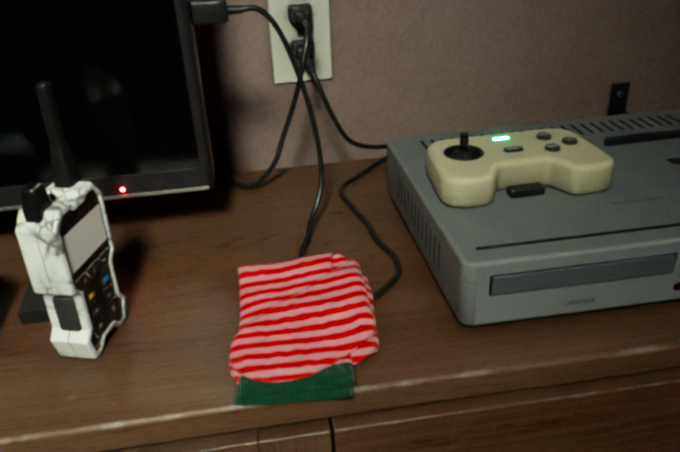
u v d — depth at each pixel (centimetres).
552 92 86.4
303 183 74.8
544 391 48.5
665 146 63.7
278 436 45.9
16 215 71.2
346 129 84.6
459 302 49.8
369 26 78.9
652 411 49.9
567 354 47.8
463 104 85.4
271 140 83.8
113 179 59.1
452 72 83.1
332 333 49.5
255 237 64.6
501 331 50.4
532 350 48.4
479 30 81.1
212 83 79.3
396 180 65.9
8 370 49.3
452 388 47.0
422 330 50.9
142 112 56.7
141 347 50.8
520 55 83.4
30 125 55.8
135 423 44.3
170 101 56.6
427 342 49.6
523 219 52.7
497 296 49.1
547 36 82.8
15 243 65.9
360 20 78.4
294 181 75.4
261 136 83.3
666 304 52.4
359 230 64.8
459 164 55.8
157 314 54.4
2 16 51.6
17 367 49.5
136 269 60.6
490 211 54.2
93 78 54.8
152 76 55.4
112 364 49.3
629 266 49.3
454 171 54.6
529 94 86.1
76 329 48.2
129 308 55.3
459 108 85.5
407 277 57.3
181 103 56.8
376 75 81.8
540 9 81.0
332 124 84.0
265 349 48.5
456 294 50.2
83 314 47.8
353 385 45.6
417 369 47.1
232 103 80.8
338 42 79.2
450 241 50.5
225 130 82.3
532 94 86.1
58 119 45.6
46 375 48.6
